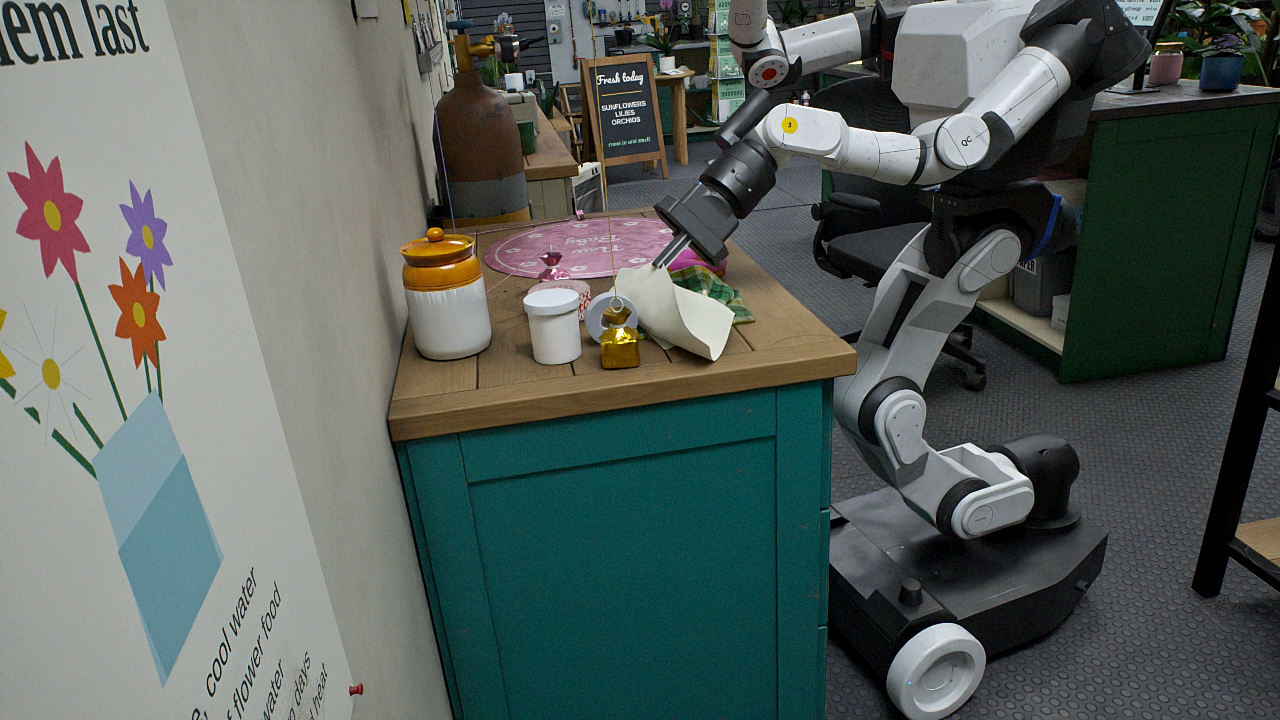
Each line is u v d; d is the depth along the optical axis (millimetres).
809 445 1136
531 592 1150
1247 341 3102
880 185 3063
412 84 2031
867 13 1585
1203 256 2791
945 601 1679
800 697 1321
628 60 6312
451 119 1874
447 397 1042
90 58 374
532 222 1853
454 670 1173
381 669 794
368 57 1307
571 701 1241
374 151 1229
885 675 1629
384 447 973
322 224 809
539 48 7930
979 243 1504
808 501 1173
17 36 317
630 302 1145
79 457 319
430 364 1143
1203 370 2910
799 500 1170
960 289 1517
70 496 309
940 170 1208
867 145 1190
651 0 7949
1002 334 3284
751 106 1180
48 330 310
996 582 1720
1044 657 1749
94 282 349
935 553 1820
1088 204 2628
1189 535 2085
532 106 2920
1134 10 2654
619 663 1229
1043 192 1529
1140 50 1214
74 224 340
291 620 543
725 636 1247
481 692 1197
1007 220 1547
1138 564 1998
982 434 2611
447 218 1958
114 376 355
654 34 8074
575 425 1058
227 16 595
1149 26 2586
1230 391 2757
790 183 6107
